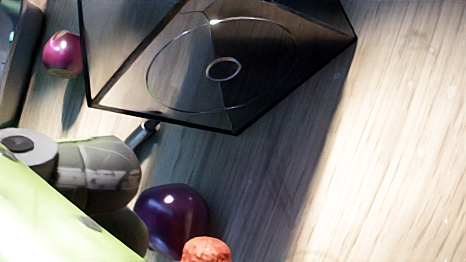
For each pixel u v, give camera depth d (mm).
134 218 109
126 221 107
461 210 170
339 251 206
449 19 183
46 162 84
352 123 211
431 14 189
